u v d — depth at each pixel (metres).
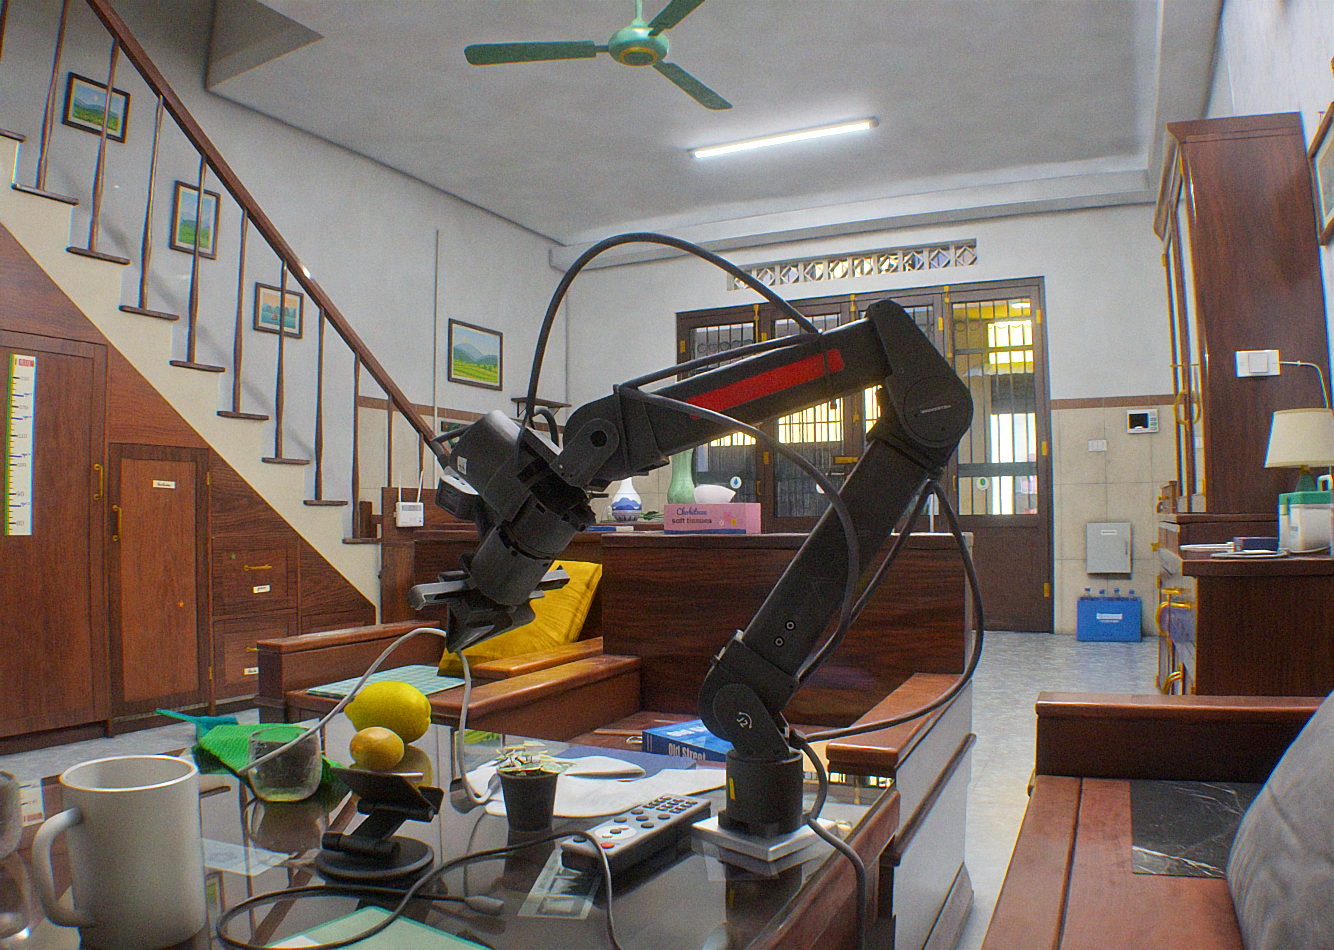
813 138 5.451
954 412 0.664
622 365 7.472
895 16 3.973
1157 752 1.346
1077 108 4.836
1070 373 5.915
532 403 0.735
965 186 6.208
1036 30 4.010
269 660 2.209
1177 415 2.872
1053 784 1.362
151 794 0.481
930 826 1.405
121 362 3.219
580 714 1.805
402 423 5.922
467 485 0.800
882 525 0.685
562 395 7.652
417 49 4.260
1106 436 5.796
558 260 7.472
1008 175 5.956
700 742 1.553
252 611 3.758
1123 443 5.745
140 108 4.150
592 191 6.399
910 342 0.670
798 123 5.232
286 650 2.199
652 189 6.374
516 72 4.558
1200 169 2.395
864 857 0.741
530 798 0.723
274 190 4.960
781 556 1.891
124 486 3.232
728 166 5.936
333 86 4.599
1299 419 2.066
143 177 4.191
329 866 0.622
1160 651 3.297
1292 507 1.809
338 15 3.883
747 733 0.678
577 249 7.392
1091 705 1.396
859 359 0.691
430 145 5.480
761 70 4.565
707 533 1.975
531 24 4.072
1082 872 1.002
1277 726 1.263
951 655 1.727
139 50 3.235
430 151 5.576
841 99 4.891
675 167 5.954
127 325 3.240
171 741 3.132
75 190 3.858
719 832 0.696
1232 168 2.352
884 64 4.457
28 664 2.850
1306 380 2.261
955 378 0.665
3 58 3.477
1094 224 5.849
